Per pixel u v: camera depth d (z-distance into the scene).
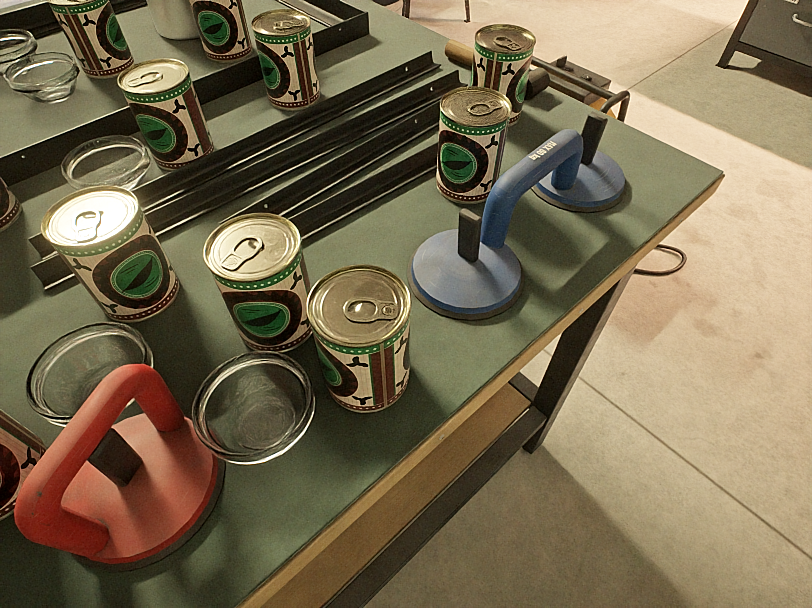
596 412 1.351
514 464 1.261
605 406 1.362
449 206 0.582
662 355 1.464
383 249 0.539
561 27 2.777
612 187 0.580
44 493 0.283
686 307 1.574
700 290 1.617
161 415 0.371
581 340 0.879
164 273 0.470
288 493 0.380
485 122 0.511
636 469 1.256
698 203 0.616
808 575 1.112
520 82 0.636
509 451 1.054
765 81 2.433
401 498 0.991
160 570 0.347
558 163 0.504
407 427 0.414
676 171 0.625
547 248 0.541
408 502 0.986
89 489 0.357
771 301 1.591
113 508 0.348
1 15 0.807
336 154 0.642
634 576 1.109
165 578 0.344
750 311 1.566
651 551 1.140
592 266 0.526
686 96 2.343
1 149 0.643
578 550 1.140
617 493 1.219
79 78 0.753
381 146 0.644
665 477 1.244
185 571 0.347
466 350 0.460
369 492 0.386
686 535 1.162
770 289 1.622
